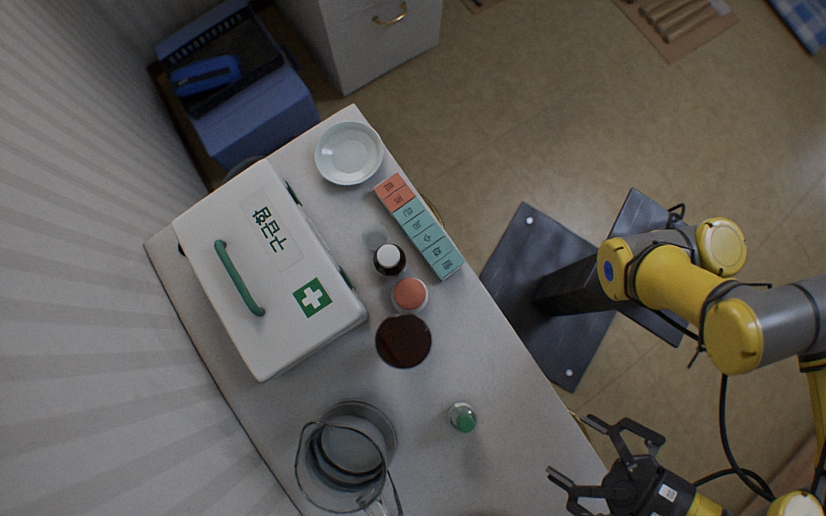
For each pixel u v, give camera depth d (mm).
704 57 1632
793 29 1626
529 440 662
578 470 652
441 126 1561
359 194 729
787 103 1605
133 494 352
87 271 505
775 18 1693
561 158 1542
